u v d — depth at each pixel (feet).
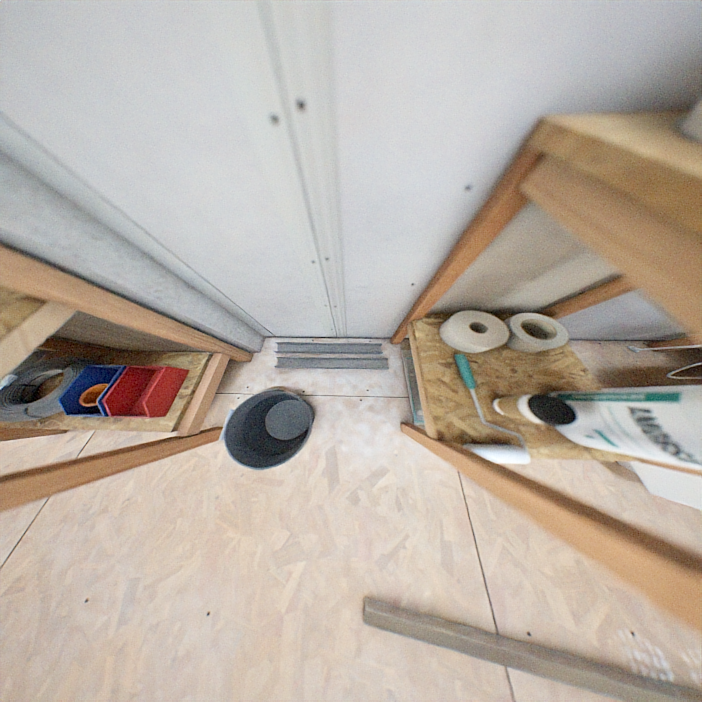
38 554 1.482
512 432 1.109
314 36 0.411
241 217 0.837
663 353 2.261
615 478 1.633
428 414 1.282
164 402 1.484
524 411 0.995
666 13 0.379
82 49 0.434
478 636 1.191
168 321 1.288
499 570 1.367
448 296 1.445
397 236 0.917
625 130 0.400
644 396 0.834
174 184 0.710
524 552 1.411
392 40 0.414
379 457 1.768
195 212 0.818
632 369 2.164
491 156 0.608
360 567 1.394
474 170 0.646
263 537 1.497
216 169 0.660
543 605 1.276
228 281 1.315
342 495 1.624
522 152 0.575
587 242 0.428
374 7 0.380
